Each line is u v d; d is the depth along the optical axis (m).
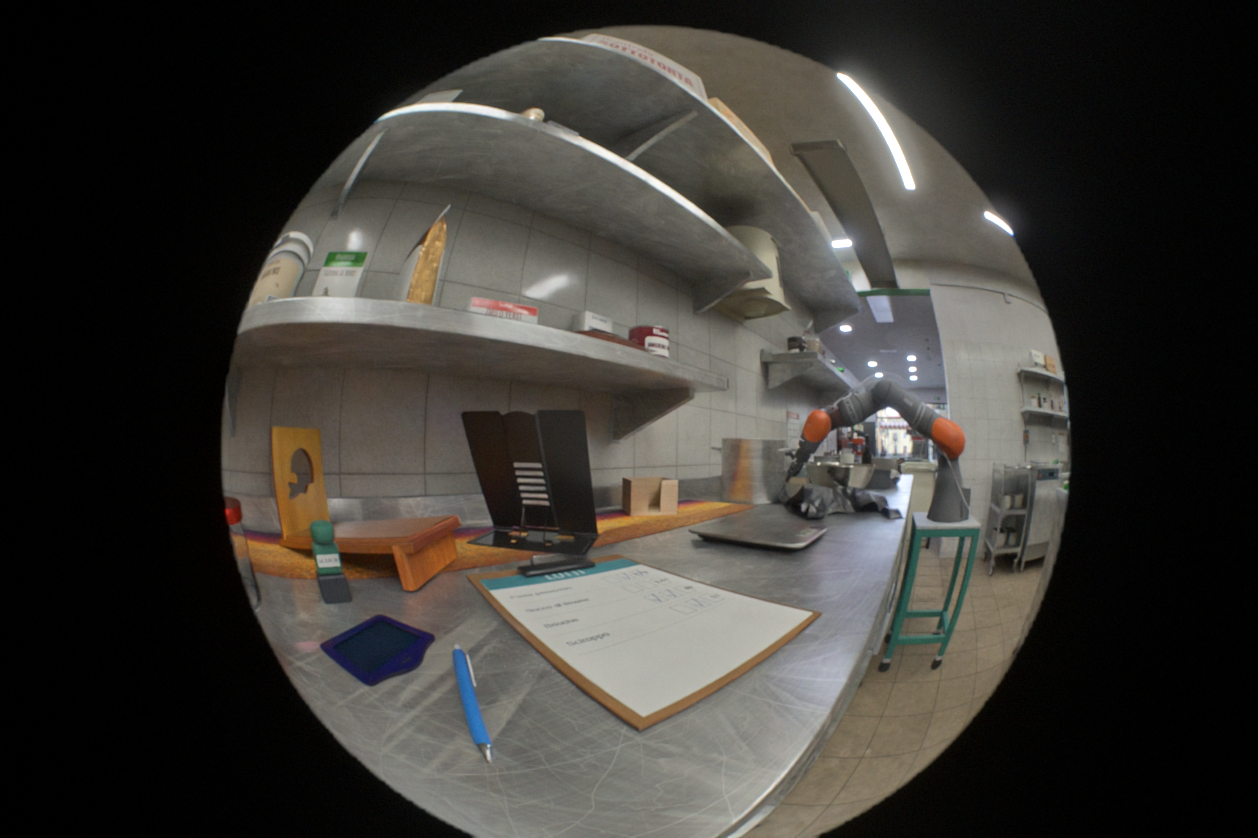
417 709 0.141
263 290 0.159
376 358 0.484
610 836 0.069
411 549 0.324
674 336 1.250
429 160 0.457
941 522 1.227
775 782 0.106
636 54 0.485
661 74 0.527
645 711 0.183
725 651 0.260
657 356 0.718
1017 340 1.886
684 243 1.015
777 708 0.179
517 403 0.827
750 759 0.131
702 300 1.302
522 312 0.667
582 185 0.707
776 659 0.246
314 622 0.174
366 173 0.364
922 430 1.351
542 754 0.135
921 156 1.019
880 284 3.086
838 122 1.206
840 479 1.181
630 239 0.999
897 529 0.642
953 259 2.354
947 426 1.222
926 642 1.124
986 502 2.374
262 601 0.115
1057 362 1.050
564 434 0.559
